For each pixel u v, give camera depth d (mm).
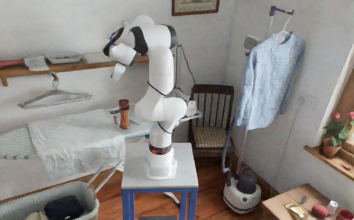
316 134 2225
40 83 2125
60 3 1955
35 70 1867
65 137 1928
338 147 2131
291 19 2177
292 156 2461
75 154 1861
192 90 2720
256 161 2840
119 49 1744
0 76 1978
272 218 2083
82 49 2145
